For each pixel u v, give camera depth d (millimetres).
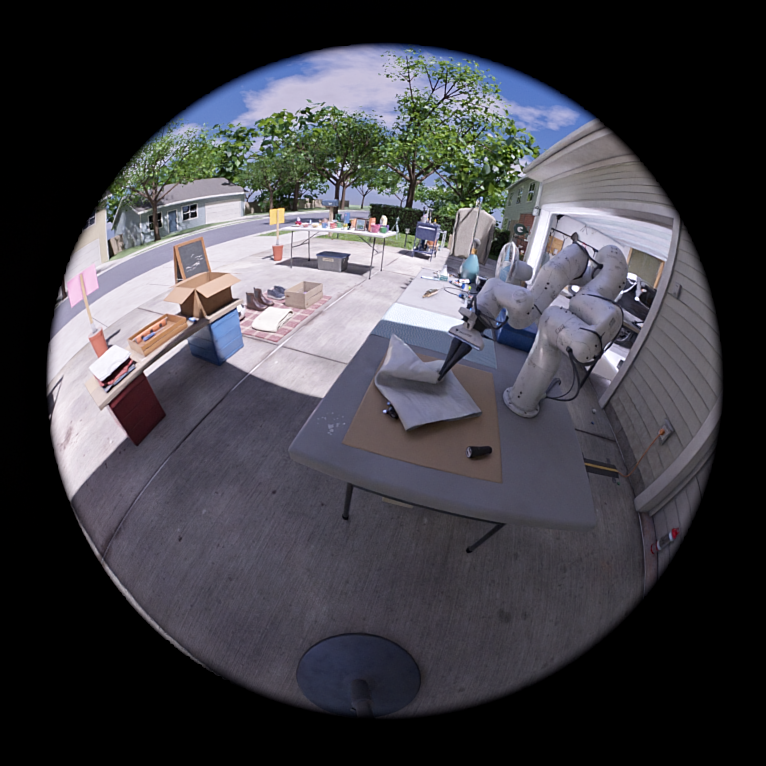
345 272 3956
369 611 735
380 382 676
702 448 576
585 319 488
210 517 913
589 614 582
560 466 524
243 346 2005
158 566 612
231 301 1750
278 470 1204
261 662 445
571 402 1971
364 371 727
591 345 434
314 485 1176
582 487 472
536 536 1022
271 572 797
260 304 2561
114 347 960
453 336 642
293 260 4443
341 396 637
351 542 976
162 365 1673
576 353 459
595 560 845
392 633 661
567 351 473
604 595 644
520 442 579
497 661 512
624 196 1433
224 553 801
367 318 2653
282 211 3923
